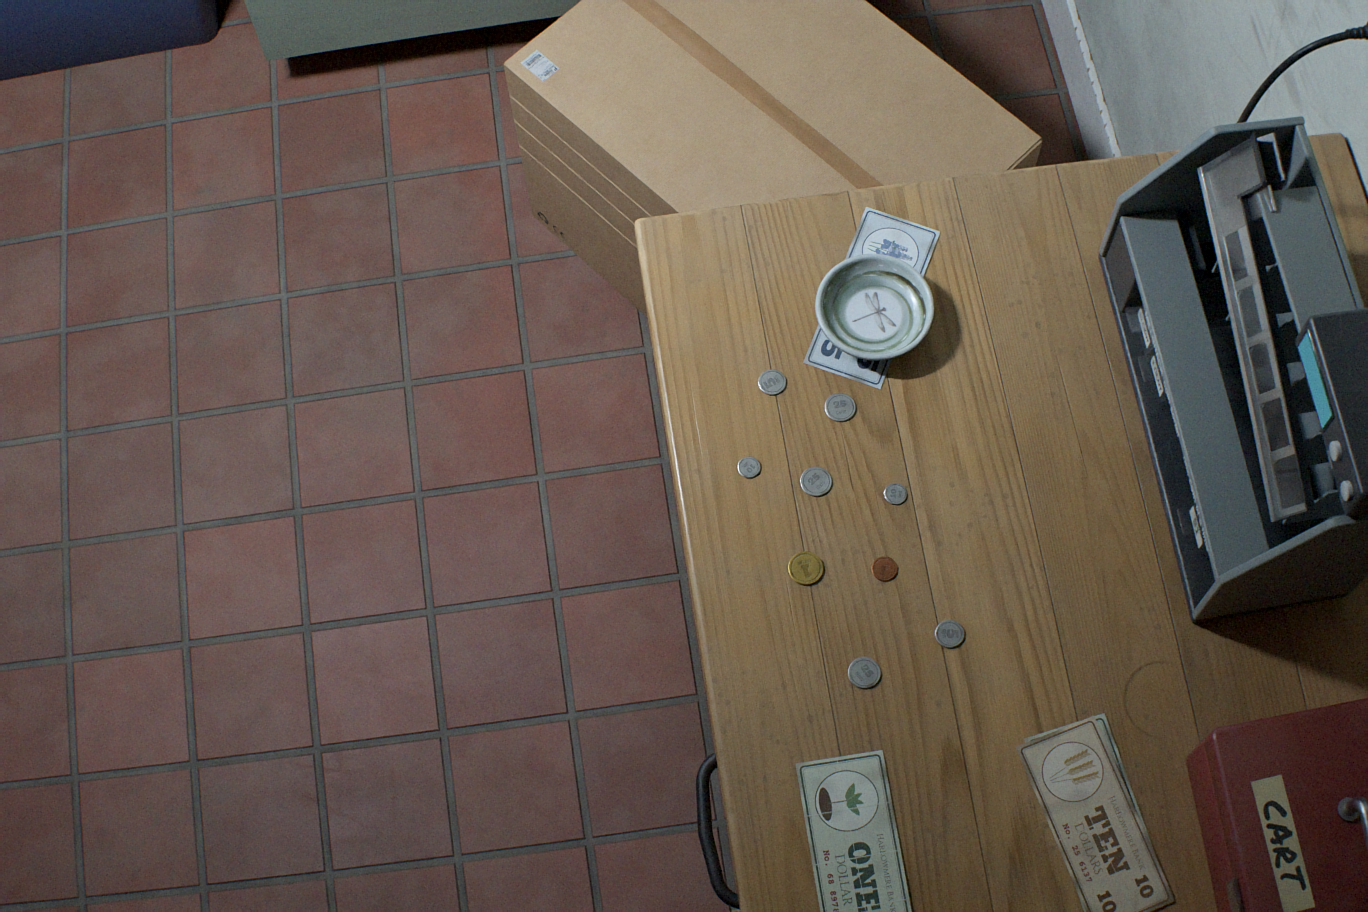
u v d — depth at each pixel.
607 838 2.114
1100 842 1.353
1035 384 1.503
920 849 1.358
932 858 1.355
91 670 2.206
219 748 2.165
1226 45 1.873
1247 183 1.362
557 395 2.334
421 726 2.172
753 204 1.576
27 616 2.235
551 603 2.228
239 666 2.205
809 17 2.126
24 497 2.299
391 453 2.309
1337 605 1.421
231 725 2.176
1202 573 1.423
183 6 2.461
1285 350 1.399
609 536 2.259
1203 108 1.982
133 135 2.508
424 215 2.441
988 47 2.524
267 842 2.120
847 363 1.514
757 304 1.538
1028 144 2.052
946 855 1.356
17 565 2.262
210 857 2.113
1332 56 1.599
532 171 2.307
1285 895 1.250
